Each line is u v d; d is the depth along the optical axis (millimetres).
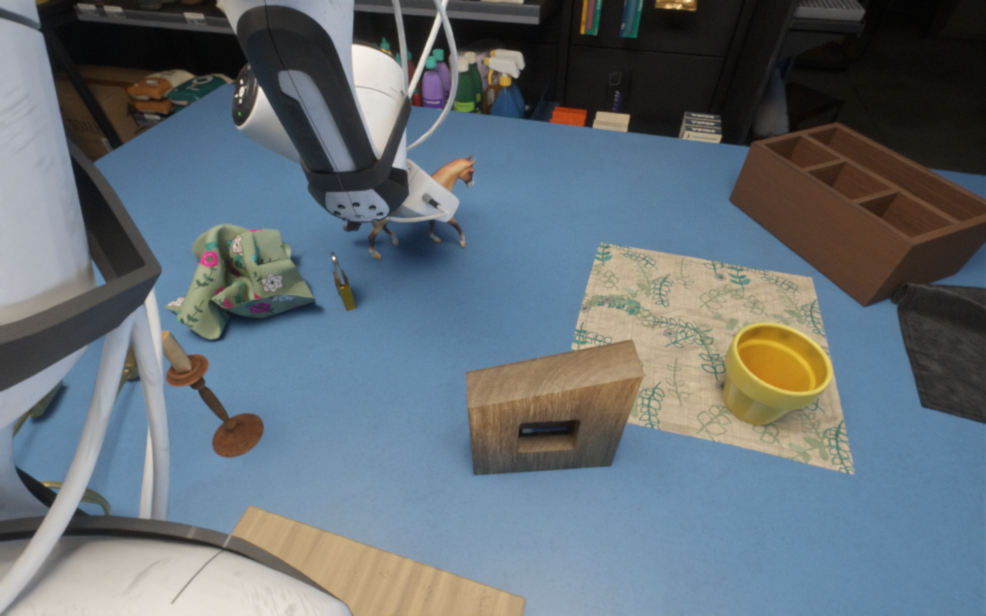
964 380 628
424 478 548
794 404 518
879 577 472
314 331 704
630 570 480
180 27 1448
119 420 606
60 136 118
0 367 94
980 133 2589
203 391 516
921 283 739
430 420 600
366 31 1675
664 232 855
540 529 508
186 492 541
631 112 1641
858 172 773
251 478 551
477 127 1144
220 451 570
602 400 452
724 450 567
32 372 104
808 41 1037
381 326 709
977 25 3497
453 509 524
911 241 641
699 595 464
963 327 688
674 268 787
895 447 566
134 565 140
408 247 836
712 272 779
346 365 661
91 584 131
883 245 671
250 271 697
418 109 1216
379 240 850
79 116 1877
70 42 2070
